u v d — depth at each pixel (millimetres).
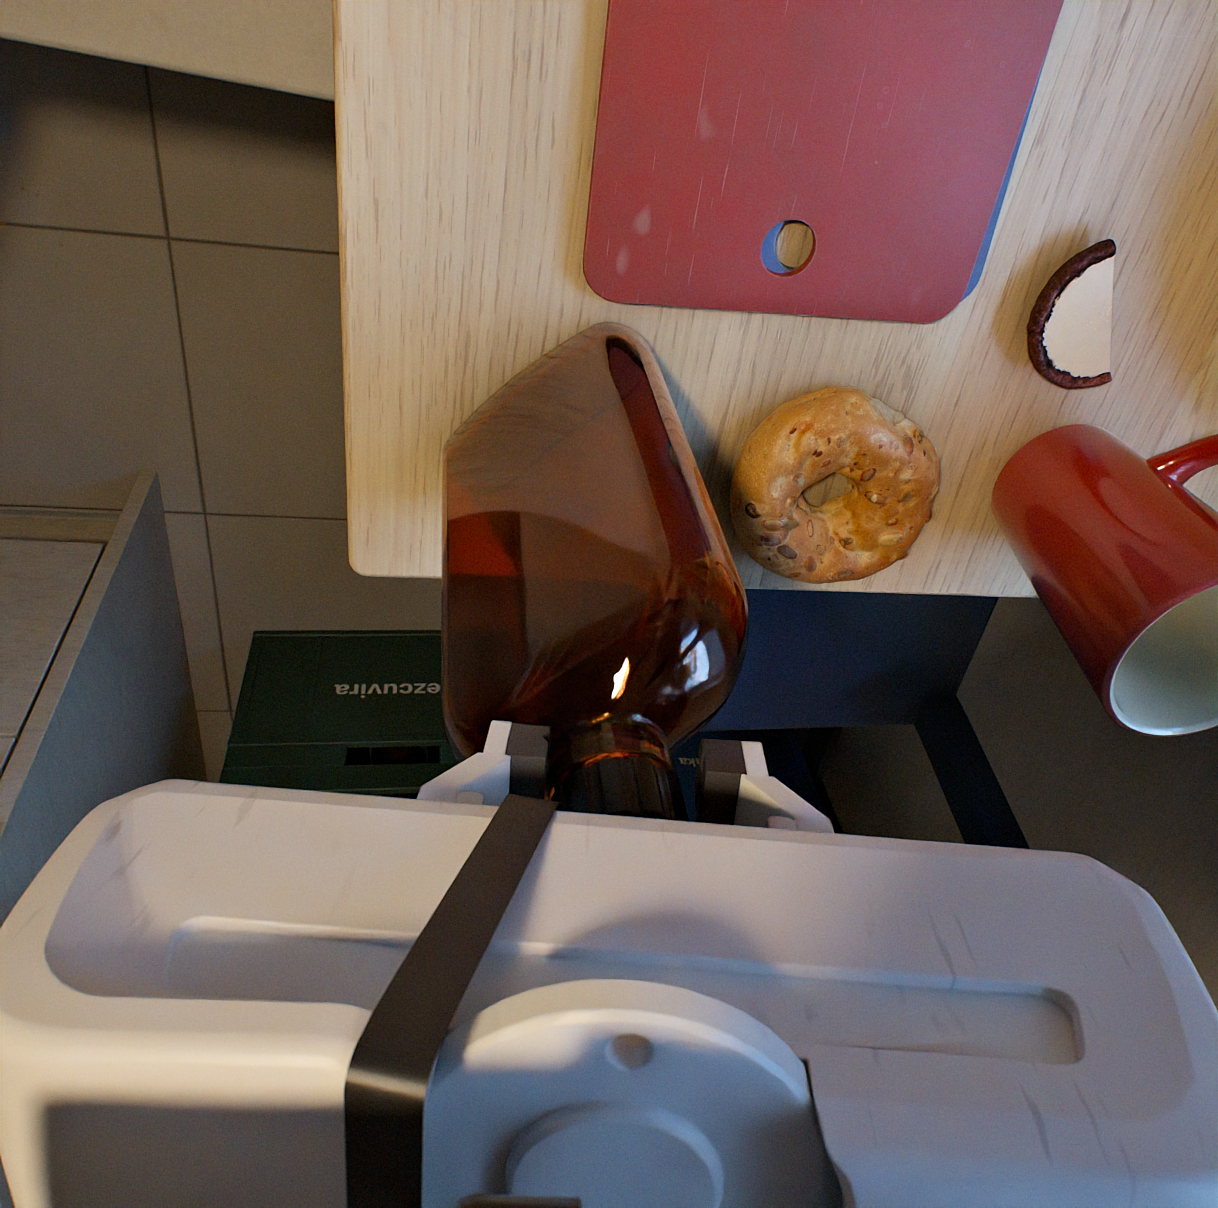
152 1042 128
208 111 963
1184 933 835
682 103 319
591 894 173
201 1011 132
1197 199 369
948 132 335
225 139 979
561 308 364
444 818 189
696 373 387
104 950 150
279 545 1274
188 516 1232
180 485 1205
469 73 313
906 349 392
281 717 1231
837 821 1532
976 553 461
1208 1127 140
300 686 1277
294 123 978
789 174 337
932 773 1252
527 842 180
